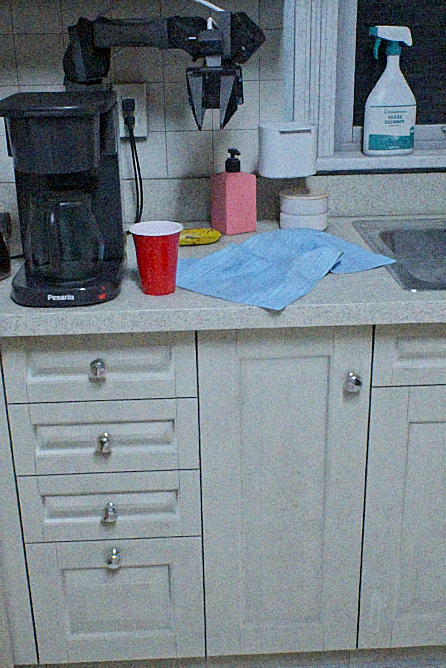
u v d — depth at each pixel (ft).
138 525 5.342
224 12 4.964
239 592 5.574
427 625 5.747
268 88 6.206
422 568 5.573
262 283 4.993
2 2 5.906
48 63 6.070
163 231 4.931
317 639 5.748
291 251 5.473
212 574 5.507
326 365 5.018
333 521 5.398
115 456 5.150
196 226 6.345
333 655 6.078
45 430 5.083
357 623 5.773
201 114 4.830
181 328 4.666
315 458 5.241
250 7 5.994
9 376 4.920
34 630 5.643
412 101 6.260
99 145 4.601
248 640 5.723
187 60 6.107
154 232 4.935
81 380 4.956
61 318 4.612
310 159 5.769
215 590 5.556
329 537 5.442
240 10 5.998
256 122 6.293
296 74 6.128
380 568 5.552
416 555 5.538
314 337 4.920
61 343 4.860
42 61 6.063
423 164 6.347
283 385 5.029
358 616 5.728
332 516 5.384
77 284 4.683
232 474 5.235
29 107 4.281
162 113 6.237
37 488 5.207
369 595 5.630
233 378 4.992
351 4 6.230
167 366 4.972
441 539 5.494
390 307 4.678
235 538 5.411
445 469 5.298
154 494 5.289
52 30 5.989
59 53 6.048
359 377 4.927
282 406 5.080
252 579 5.558
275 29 6.057
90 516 5.330
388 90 6.201
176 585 5.526
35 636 5.670
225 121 4.858
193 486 5.254
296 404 5.080
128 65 6.101
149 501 5.287
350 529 5.427
